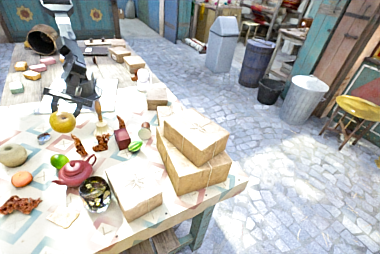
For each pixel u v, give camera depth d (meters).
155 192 0.585
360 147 2.290
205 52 4.232
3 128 0.821
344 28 2.132
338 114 2.612
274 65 4.158
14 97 0.997
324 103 2.567
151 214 0.609
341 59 2.225
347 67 2.260
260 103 2.844
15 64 1.210
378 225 1.544
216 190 0.701
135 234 0.566
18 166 0.689
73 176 0.617
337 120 2.641
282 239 1.381
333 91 2.454
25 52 1.428
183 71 3.413
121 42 1.609
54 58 1.403
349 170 1.980
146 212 0.604
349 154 2.174
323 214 1.565
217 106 2.651
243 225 1.425
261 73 3.039
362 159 2.131
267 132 2.324
